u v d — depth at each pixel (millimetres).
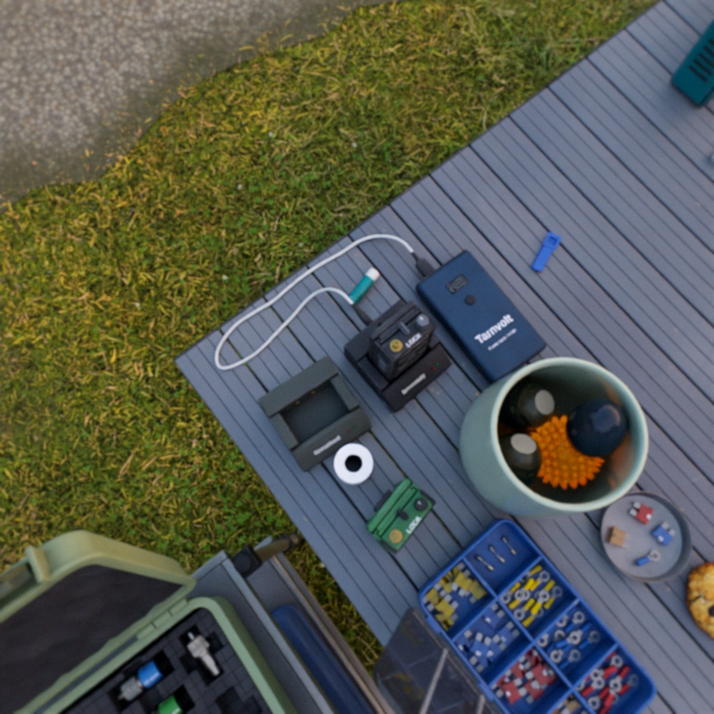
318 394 685
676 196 751
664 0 814
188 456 1399
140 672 669
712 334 712
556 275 729
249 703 671
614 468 578
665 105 779
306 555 1347
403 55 1635
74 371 1444
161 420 1418
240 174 1537
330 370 657
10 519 1367
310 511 668
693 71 744
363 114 1587
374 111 1599
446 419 691
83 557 484
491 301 697
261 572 1150
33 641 554
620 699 623
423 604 638
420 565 655
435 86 1614
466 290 700
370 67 1628
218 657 670
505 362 681
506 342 686
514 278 729
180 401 1426
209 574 769
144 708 663
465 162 764
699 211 747
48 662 601
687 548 648
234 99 1607
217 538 1358
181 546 1354
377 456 682
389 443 685
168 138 1582
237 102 1605
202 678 667
